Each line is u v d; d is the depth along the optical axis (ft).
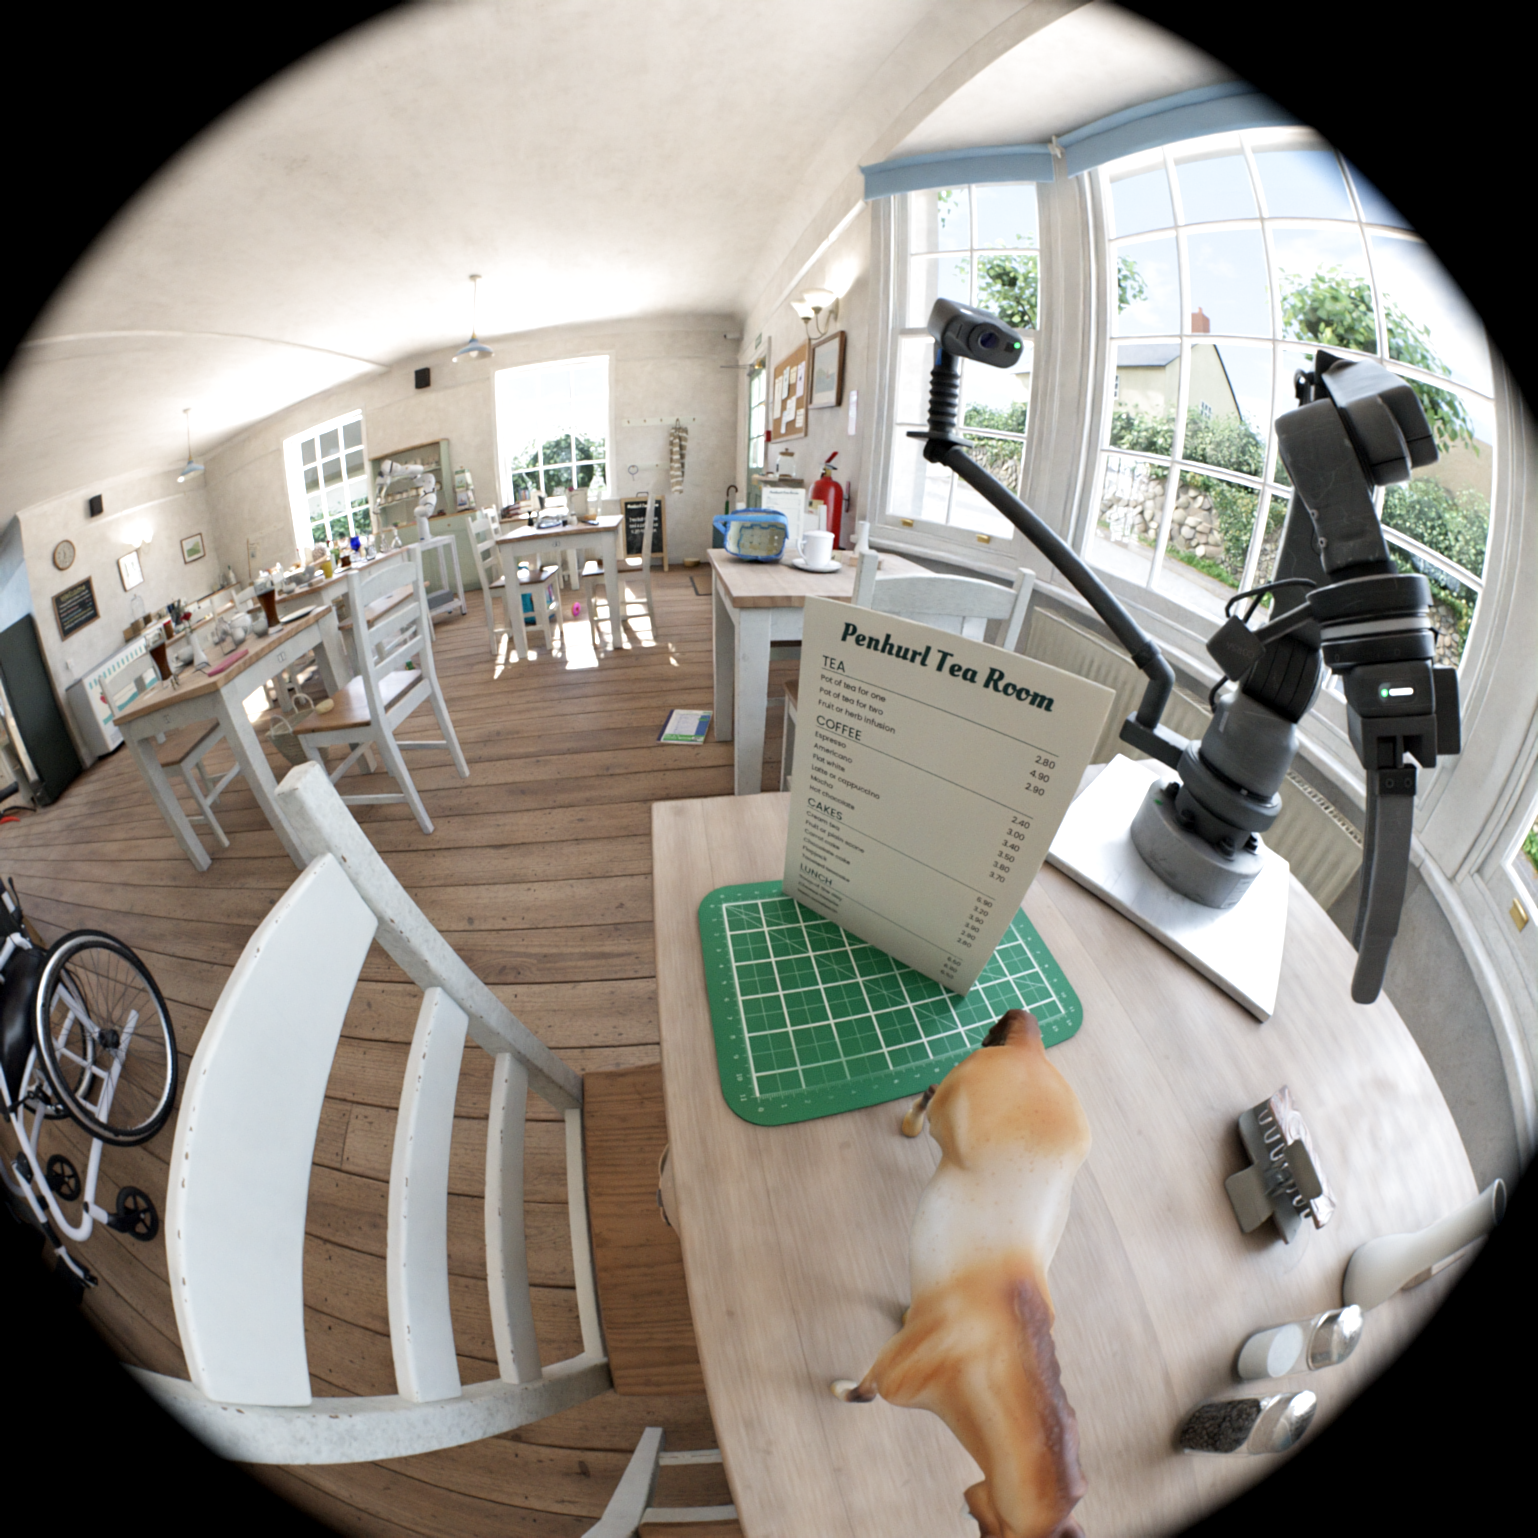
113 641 6.243
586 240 5.542
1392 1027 0.510
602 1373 0.689
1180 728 2.846
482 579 8.336
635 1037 3.193
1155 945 0.985
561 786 5.614
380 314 5.942
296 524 12.079
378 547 12.928
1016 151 1.584
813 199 4.314
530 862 4.570
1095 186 1.476
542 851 4.708
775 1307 0.455
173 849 3.942
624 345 11.837
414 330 7.733
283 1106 0.412
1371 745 0.281
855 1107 0.736
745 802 1.452
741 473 14.299
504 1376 0.456
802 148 2.918
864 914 1.002
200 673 2.932
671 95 1.637
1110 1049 0.778
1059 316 2.878
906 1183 0.621
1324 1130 0.421
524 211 3.903
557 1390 0.501
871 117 1.963
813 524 5.979
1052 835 0.652
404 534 12.979
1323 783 1.819
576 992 3.455
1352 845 1.426
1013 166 1.788
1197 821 1.062
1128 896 1.082
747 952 1.014
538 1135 2.502
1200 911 1.012
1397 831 0.256
